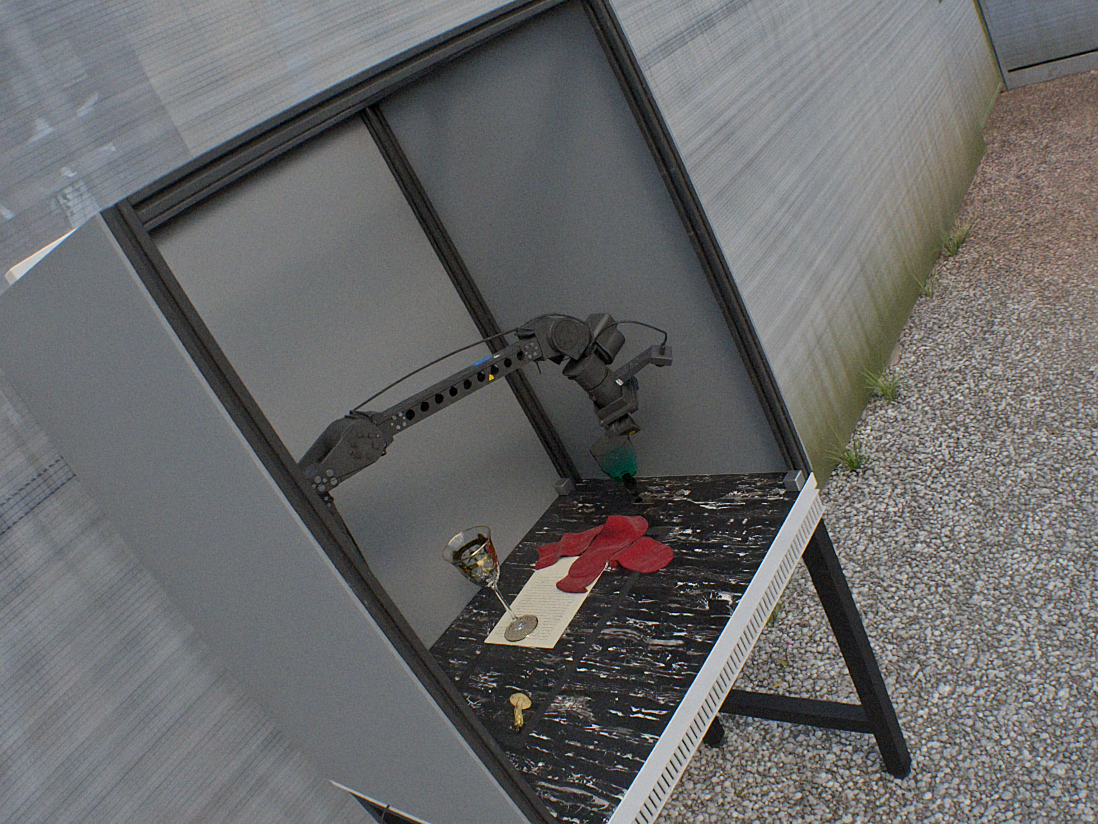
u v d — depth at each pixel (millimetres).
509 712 1397
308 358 1522
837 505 2923
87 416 1013
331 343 1559
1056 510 2373
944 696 2047
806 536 1492
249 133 812
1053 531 2315
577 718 1313
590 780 1188
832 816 1912
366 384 1608
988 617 2182
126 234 718
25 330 974
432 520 1695
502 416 1853
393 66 949
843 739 2088
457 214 1697
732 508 1604
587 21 1293
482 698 1460
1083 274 3372
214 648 1326
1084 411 2673
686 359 1596
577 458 1942
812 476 1583
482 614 1685
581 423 1864
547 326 1433
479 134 1546
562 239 1588
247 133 810
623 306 1604
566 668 1430
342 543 857
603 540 1689
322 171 1568
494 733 1367
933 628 2256
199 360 761
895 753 1854
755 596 1371
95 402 965
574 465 1960
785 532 1474
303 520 828
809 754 2098
